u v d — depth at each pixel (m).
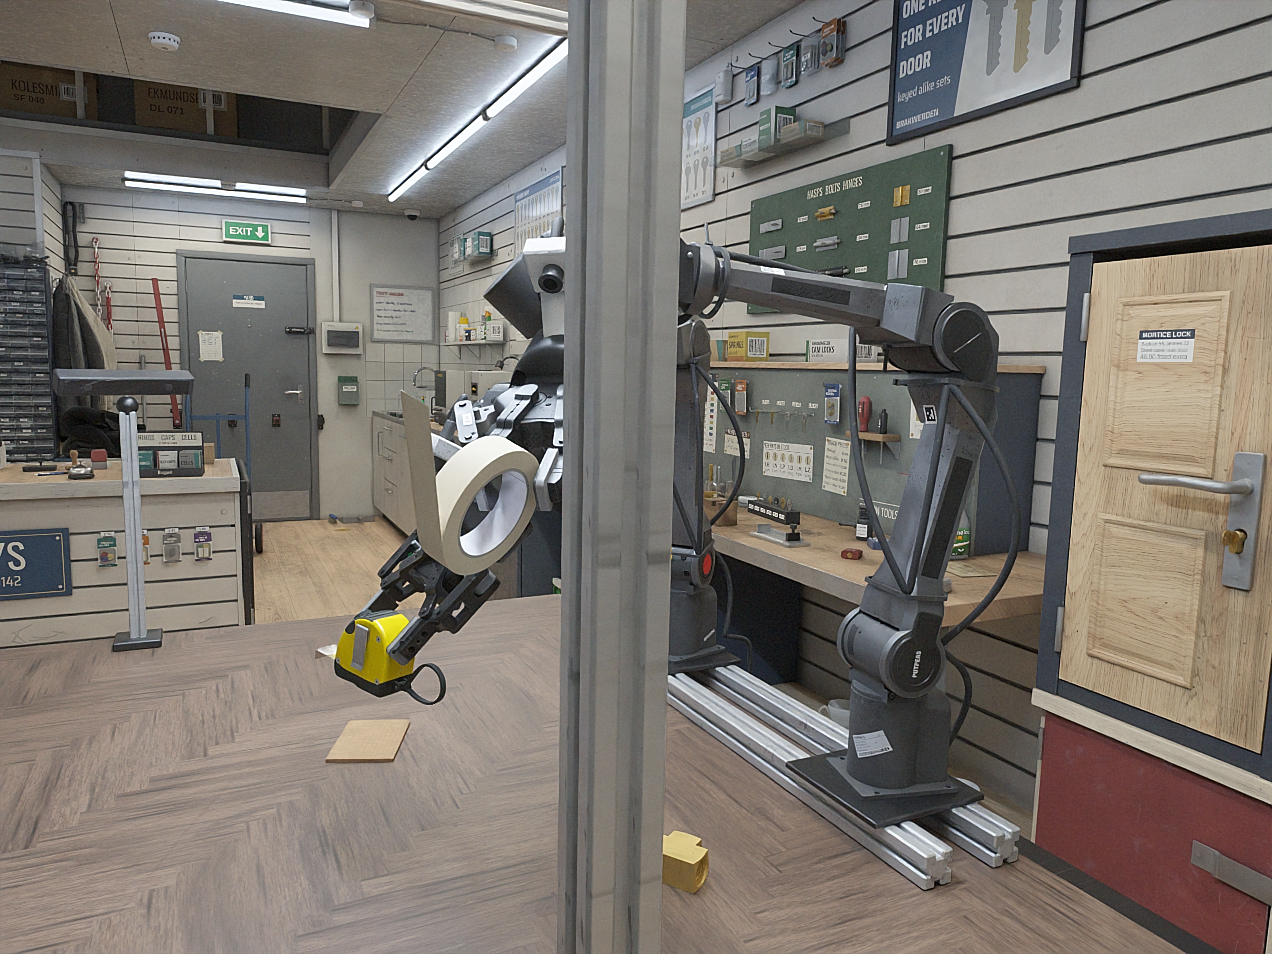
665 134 0.188
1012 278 2.112
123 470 1.224
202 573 3.403
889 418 2.234
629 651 0.204
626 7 0.180
